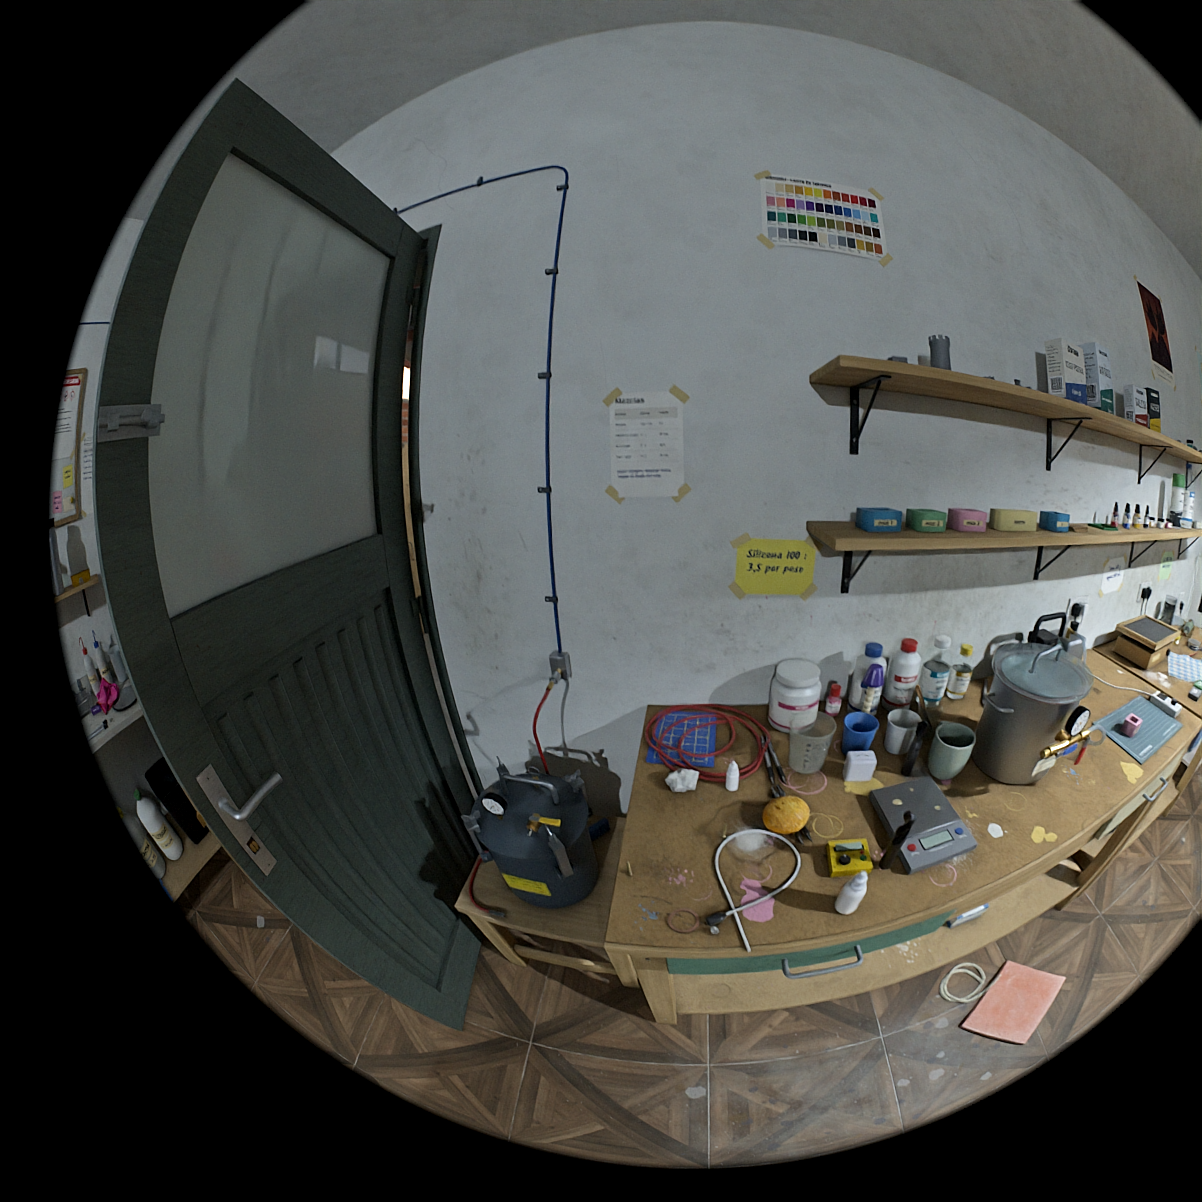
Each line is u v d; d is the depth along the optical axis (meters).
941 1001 0.355
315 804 0.354
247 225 0.191
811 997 0.469
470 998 0.407
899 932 0.317
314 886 0.234
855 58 0.589
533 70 0.611
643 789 0.617
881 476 0.810
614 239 0.731
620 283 0.749
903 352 0.765
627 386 0.786
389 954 0.295
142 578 0.114
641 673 0.885
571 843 0.592
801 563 0.840
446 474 0.816
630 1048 0.359
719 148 0.686
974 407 0.780
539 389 0.786
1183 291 0.618
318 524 0.522
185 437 0.198
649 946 0.306
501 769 0.728
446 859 0.709
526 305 0.756
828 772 0.644
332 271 0.445
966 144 0.639
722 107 0.658
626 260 0.740
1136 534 0.633
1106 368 0.620
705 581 0.848
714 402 0.790
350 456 0.615
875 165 0.680
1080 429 0.777
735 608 0.858
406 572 0.815
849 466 0.807
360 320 0.576
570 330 0.766
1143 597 0.839
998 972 0.359
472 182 0.691
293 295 0.363
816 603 0.855
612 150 0.686
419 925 0.454
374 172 0.656
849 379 0.696
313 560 0.490
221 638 0.252
